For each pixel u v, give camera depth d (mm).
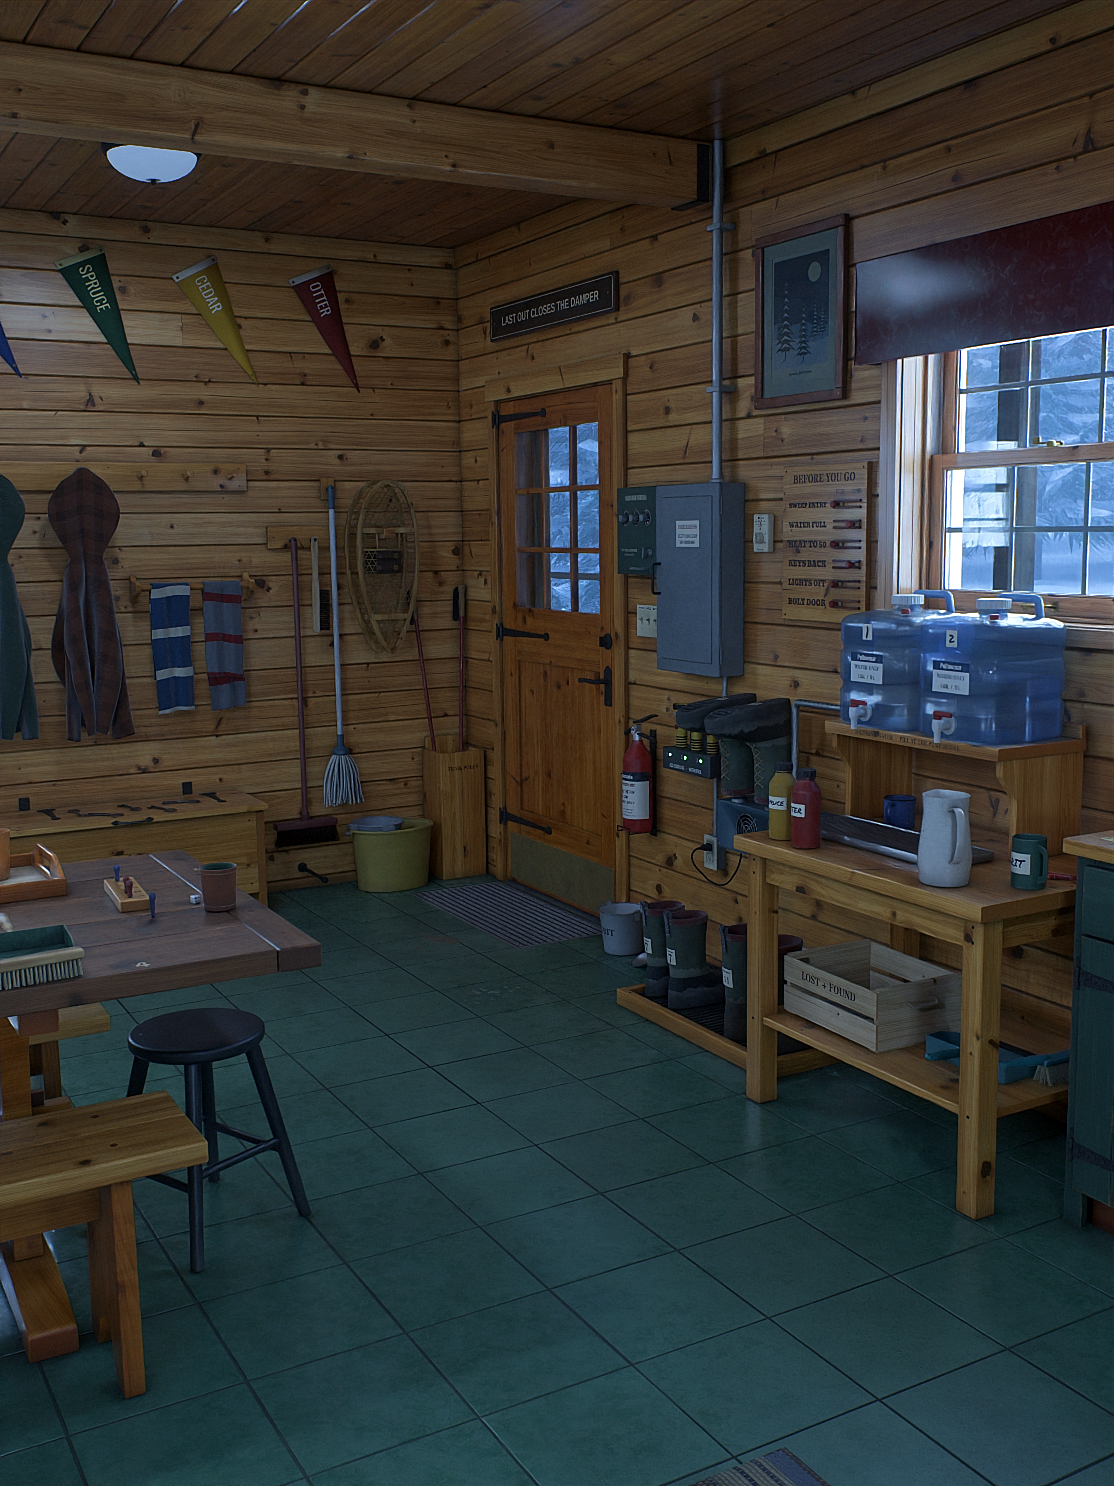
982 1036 3163
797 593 4469
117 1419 2541
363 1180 3462
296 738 6224
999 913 3116
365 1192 3399
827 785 4451
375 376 6207
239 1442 2471
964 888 3244
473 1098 3957
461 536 6494
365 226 5810
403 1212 3297
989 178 3705
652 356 5080
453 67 3827
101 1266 2688
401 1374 2664
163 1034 3171
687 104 4189
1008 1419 2507
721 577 4680
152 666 5885
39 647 5661
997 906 3110
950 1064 3500
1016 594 3604
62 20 3439
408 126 4100
